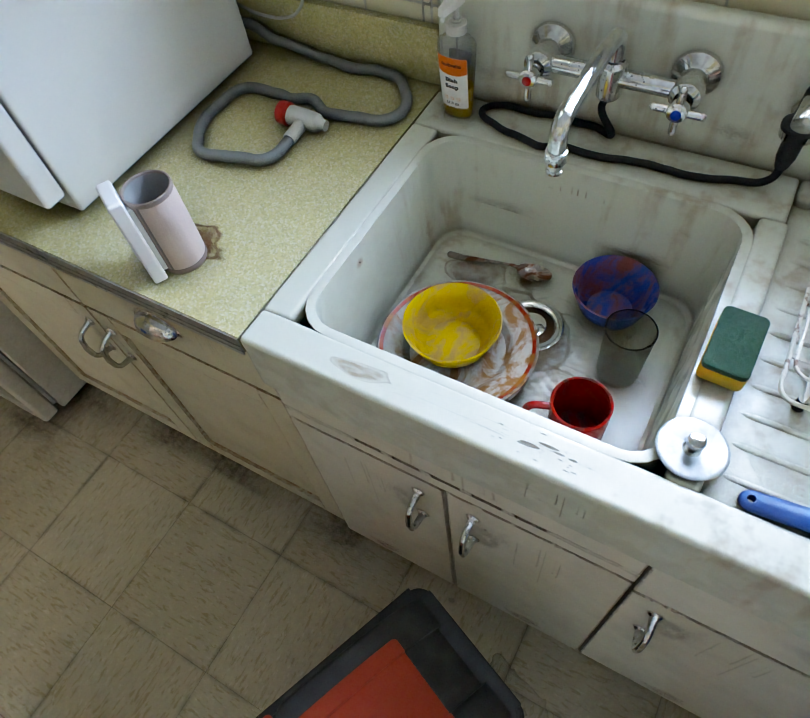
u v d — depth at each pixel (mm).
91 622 1564
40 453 1843
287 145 1032
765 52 796
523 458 706
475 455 742
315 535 1629
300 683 1039
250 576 1588
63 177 943
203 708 1435
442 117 1046
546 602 1142
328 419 949
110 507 1728
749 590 657
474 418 739
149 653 1511
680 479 676
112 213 794
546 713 1364
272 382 906
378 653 1004
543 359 996
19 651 1544
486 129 1019
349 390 783
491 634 1460
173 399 1427
